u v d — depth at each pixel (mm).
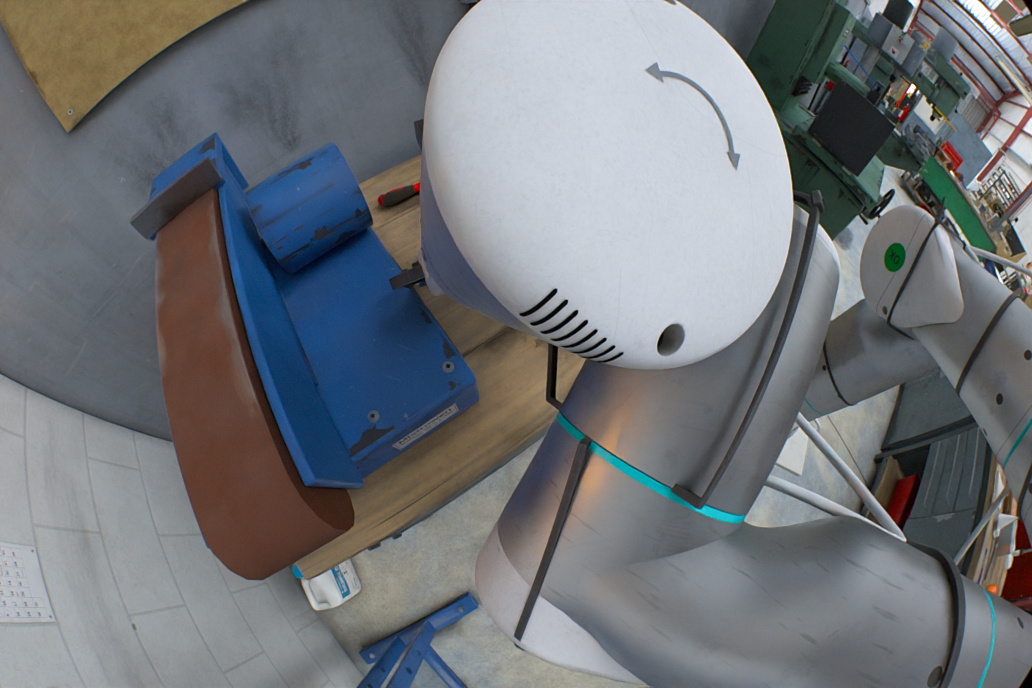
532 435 458
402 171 664
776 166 61
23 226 174
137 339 524
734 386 94
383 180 654
